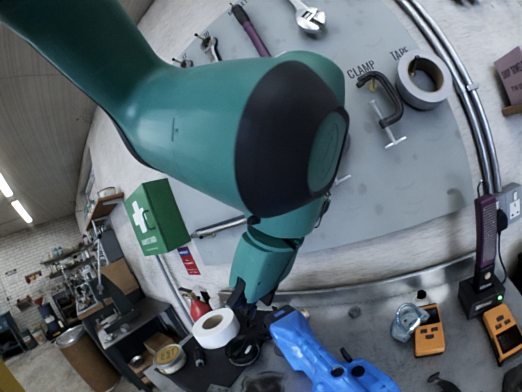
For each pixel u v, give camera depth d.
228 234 0.608
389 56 0.268
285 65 0.067
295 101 0.066
